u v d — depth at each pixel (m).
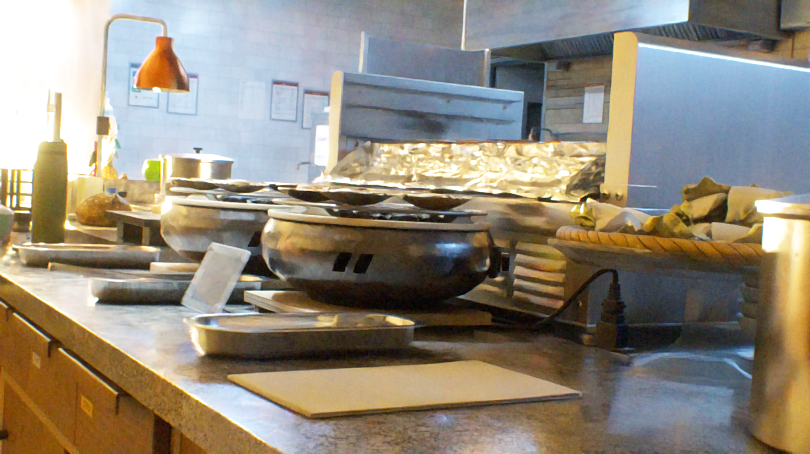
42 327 1.501
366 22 8.751
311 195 1.467
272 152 8.413
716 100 1.482
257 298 1.513
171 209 1.789
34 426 1.787
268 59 8.340
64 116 5.889
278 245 1.411
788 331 0.843
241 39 8.215
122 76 7.774
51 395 1.575
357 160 2.159
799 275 0.835
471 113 2.303
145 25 7.832
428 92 2.270
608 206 1.226
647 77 1.415
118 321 1.349
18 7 5.727
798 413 0.832
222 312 1.434
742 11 6.119
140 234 2.465
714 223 1.187
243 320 1.219
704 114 1.473
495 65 9.232
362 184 1.965
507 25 7.412
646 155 1.424
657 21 6.113
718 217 1.311
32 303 1.568
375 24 8.794
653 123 1.426
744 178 1.522
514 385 1.048
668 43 1.434
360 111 2.192
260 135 8.352
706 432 0.913
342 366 1.125
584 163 1.569
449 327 1.473
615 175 1.433
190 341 1.228
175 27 7.946
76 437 1.431
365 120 2.200
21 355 1.790
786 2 6.216
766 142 1.539
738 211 1.257
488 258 1.448
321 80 8.583
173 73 3.333
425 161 1.965
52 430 1.655
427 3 9.031
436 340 1.352
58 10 5.833
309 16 8.490
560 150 1.632
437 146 1.948
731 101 1.497
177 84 3.337
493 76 9.426
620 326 1.359
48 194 2.424
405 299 1.407
